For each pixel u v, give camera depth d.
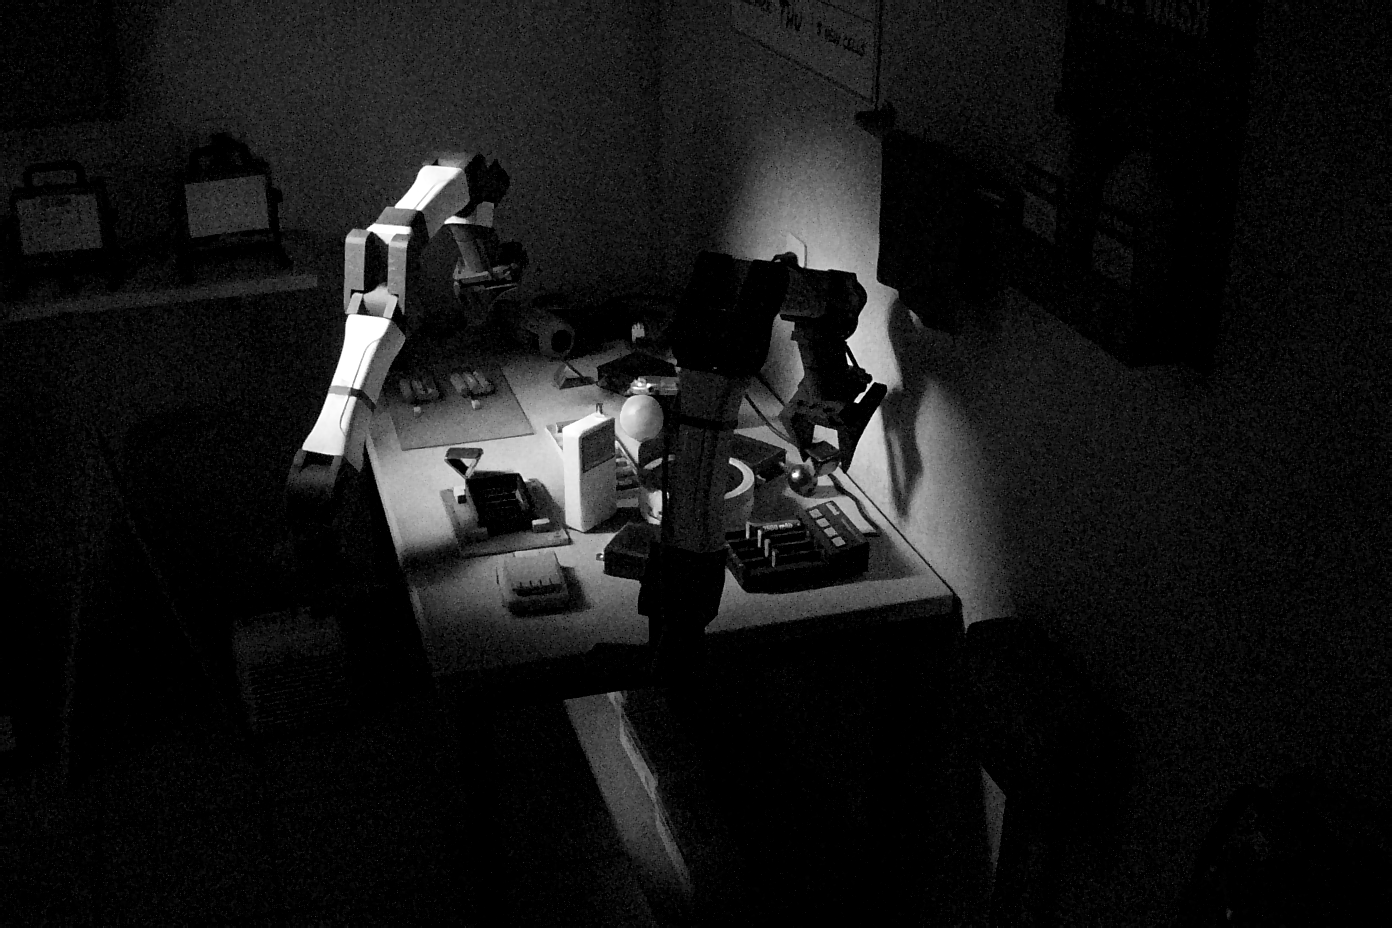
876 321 2.115
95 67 2.541
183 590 3.100
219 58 2.694
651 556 1.749
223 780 2.847
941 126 1.846
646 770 2.421
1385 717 1.207
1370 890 1.101
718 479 1.737
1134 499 1.544
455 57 2.824
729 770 2.494
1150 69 1.397
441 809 2.791
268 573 3.142
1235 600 1.395
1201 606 1.450
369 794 2.823
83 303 2.529
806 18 2.197
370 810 2.781
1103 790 1.672
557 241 3.035
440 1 2.772
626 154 3.003
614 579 1.992
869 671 2.305
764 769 2.497
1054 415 1.679
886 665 2.033
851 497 2.197
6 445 2.864
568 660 1.834
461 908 2.551
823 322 1.941
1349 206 1.175
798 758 2.676
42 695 2.985
